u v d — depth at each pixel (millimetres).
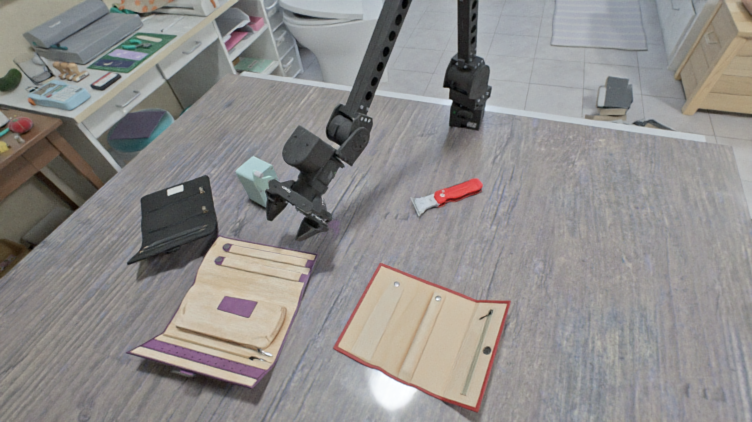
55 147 1261
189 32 1566
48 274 846
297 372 651
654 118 2025
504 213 823
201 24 1615
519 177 885
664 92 2155
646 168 863
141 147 1619
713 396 565
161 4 1650
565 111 2138
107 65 1427
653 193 816
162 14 1707
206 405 632
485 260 753
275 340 688
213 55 1862
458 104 980
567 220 794
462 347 642
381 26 633
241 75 1325
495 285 717
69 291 810
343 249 806
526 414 576
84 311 774
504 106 2224
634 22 2660
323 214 697
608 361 611
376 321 688
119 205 965
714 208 776
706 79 1856
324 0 2173
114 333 735
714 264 698
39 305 795
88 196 1779
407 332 673
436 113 1073
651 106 2090
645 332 634
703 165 851
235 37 1972
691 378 584
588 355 620
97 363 699
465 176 905
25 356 723
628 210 794
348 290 742
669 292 673
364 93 667
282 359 668
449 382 609
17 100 1332
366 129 691
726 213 765
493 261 750
